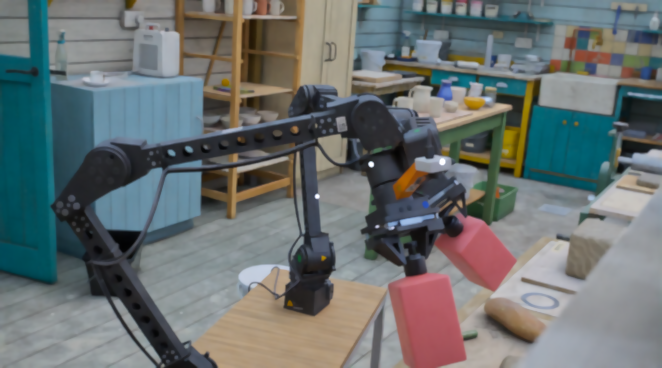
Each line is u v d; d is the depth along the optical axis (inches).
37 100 124.76
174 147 41.69
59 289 132.20
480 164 257.61
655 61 232.70
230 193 176.96
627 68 237.61
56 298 128.46
